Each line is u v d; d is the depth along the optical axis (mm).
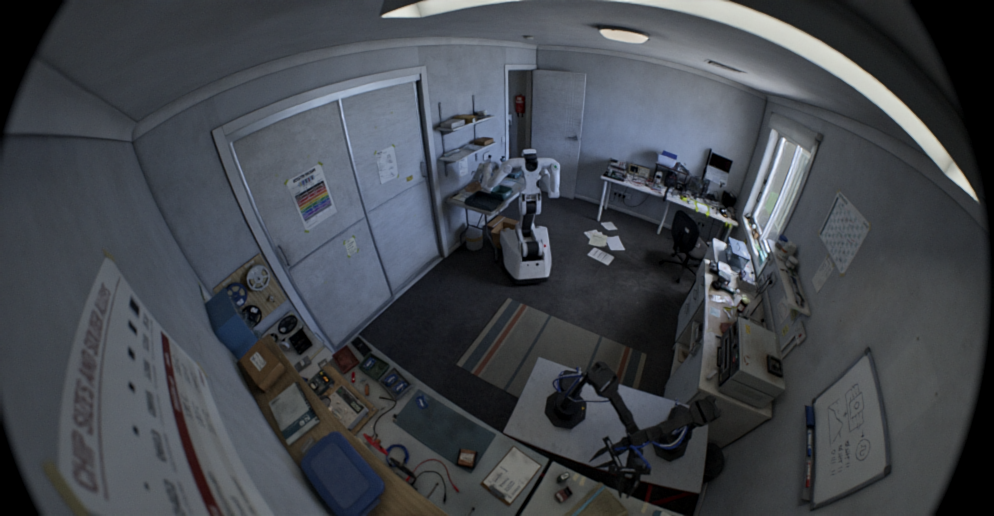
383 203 2463
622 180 3432
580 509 872
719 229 3295
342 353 1471
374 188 2313
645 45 1647
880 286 417
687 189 3104
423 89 2188
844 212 745
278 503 361
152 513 76
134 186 512
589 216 4156
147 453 131
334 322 2381
